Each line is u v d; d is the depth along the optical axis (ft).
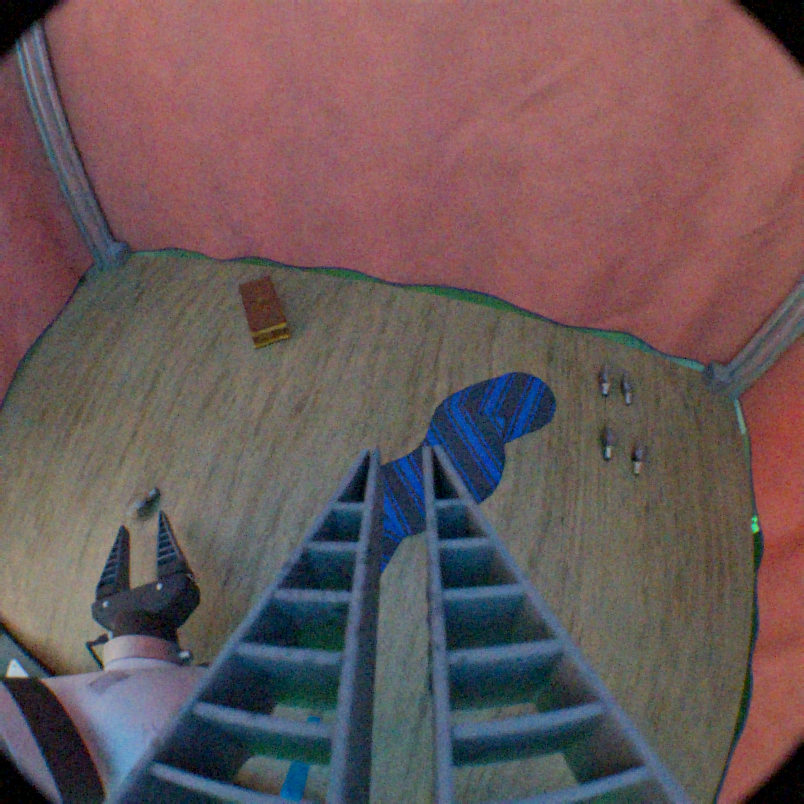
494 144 1.264
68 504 1.289
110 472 1.384
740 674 0.987
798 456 1.145
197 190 1.624
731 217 1.097
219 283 1.937
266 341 1.713
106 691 0.374
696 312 1.534
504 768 0.915
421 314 1.860
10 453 1.364
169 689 0.459
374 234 1.737
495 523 1.381
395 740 0.979
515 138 1.218
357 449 1.506
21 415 1.477
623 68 0.812
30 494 1.280
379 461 0.296
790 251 1.051
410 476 1.453
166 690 0.451
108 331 1.764
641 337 1.848
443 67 1.022
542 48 0.878
